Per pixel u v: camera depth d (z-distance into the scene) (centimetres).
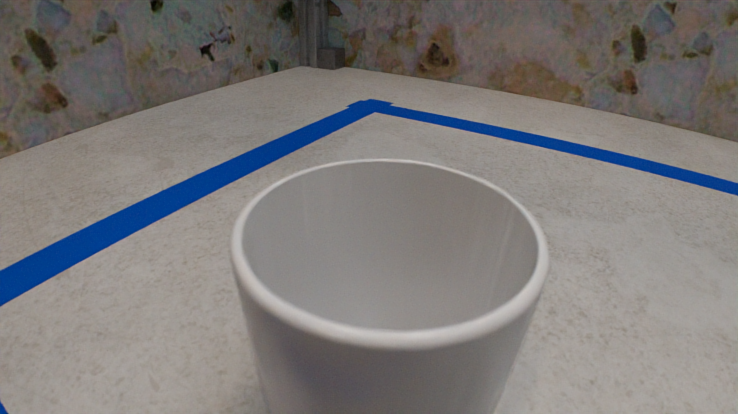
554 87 57.6
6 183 32.3
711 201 31.6
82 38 41.5
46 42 38.2
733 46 42.6
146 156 37.6
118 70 46.5
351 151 39.2
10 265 22.4
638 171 36.8
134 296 20.9
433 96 57.9
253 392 16.2
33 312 19.2
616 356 17.7
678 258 24.5
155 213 28.4
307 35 73.2
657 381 16.3
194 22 53.9
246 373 17.0
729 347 17.6
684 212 29.9
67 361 16.7
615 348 18.2
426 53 66.1
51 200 29.8
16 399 14.6
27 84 37.8
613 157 39.6
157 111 50.5
